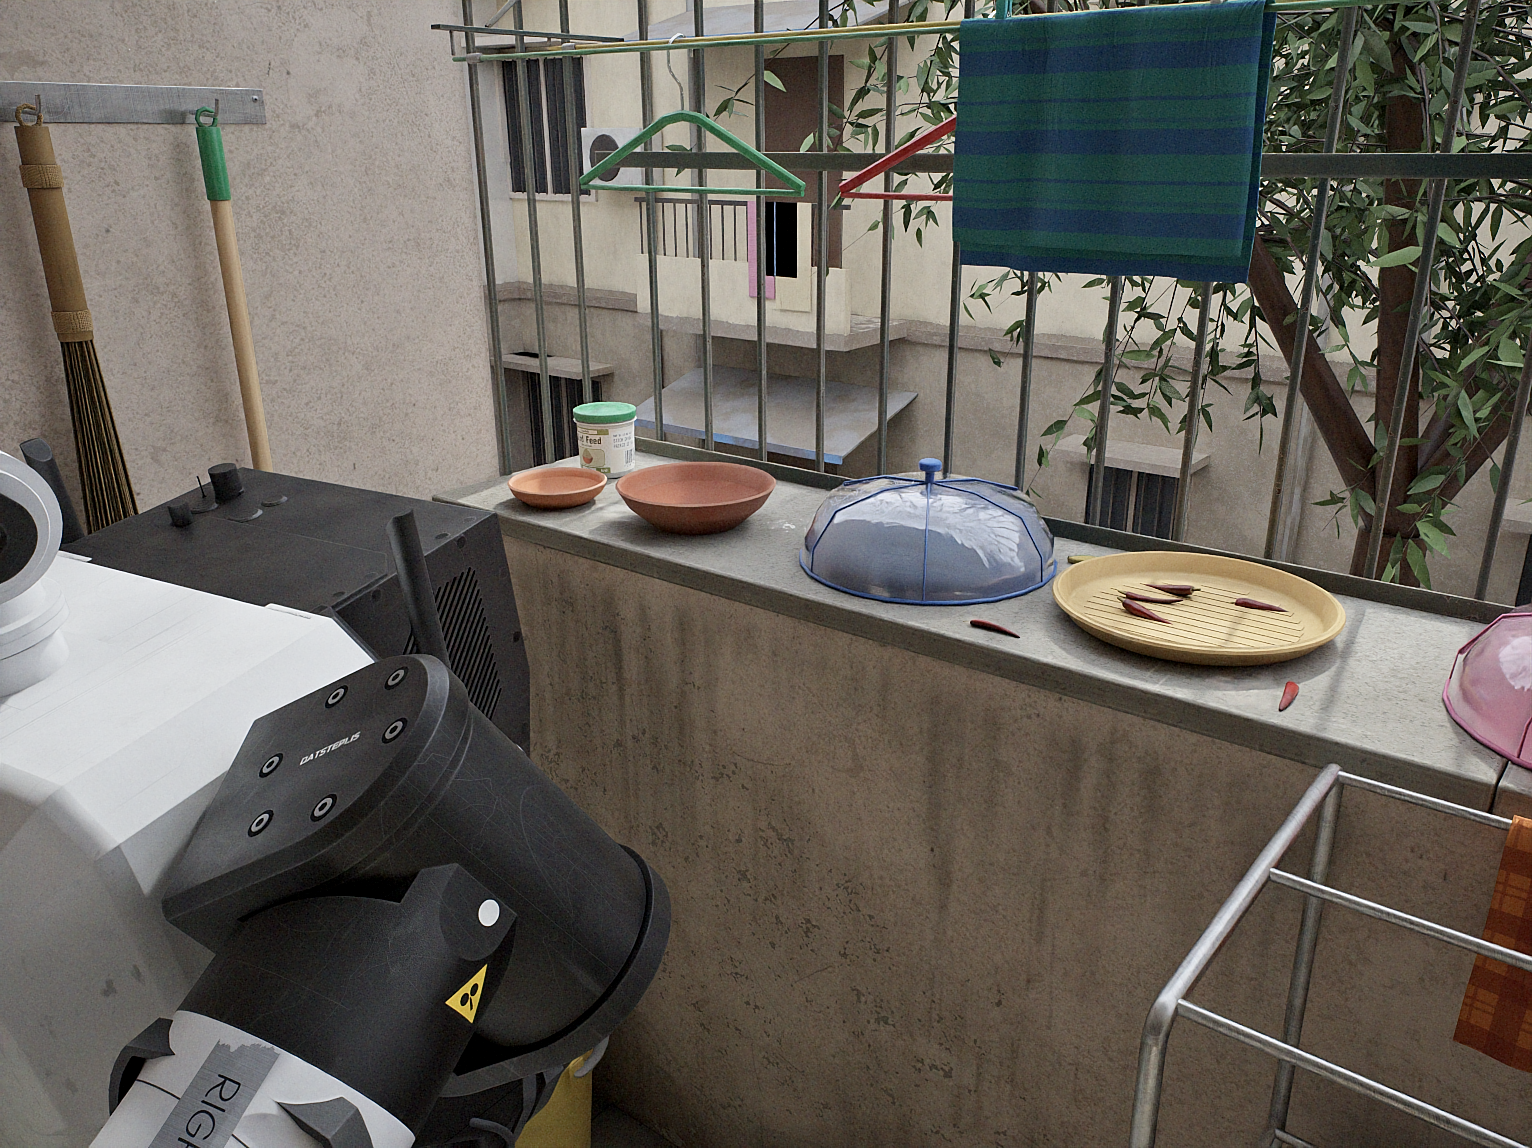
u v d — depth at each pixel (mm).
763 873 1605
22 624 500
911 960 1481
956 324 1617
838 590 1423
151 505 1492
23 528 460
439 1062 406
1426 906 1075
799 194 1533
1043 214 1150
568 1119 1758
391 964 395
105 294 1401
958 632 1301
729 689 1548
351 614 565
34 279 1341
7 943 444
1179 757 1182
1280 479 1410
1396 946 1101
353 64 1579
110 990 462
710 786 1623
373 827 395
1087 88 1101
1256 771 1137
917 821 1413
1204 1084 1269
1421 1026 1108
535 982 447
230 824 431
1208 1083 1265
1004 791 1324
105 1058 471
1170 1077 1293
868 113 4568
